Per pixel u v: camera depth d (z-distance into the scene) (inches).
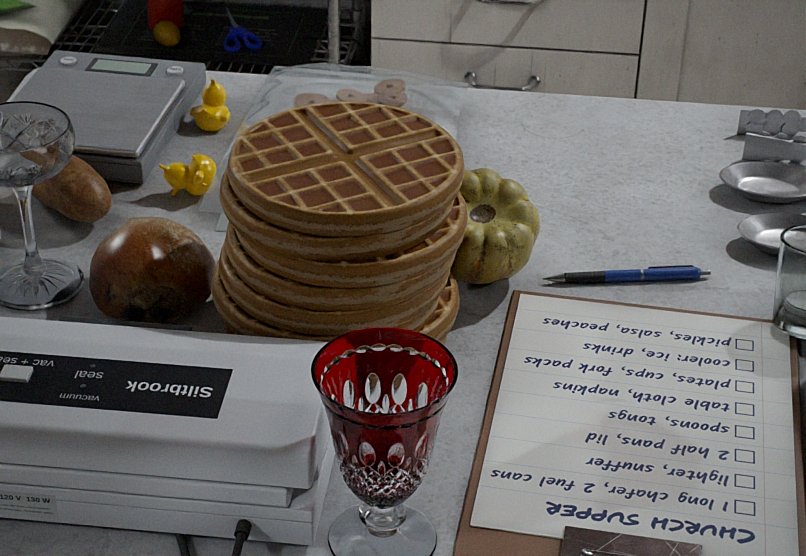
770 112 57.64
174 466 37.92
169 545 39.08
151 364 39.91
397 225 42.22
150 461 37.92
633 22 103.01
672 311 47.97
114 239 47.26
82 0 125.48
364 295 42.64
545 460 41.74
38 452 38.21
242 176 43.33
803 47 102.84
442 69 106.65
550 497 40.48
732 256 51.01
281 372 39.68
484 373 45.39
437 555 38.90
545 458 41.81
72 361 40.01
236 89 60.98
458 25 104.68
